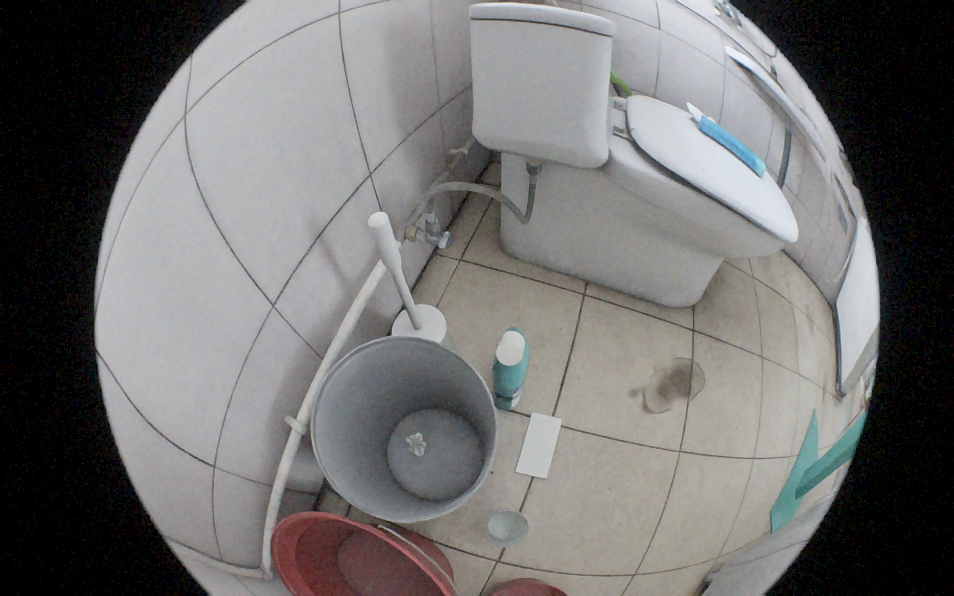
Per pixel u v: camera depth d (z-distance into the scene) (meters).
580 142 0.402
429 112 0.552
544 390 0.634
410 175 0.585
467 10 0.441
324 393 0.379
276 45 0.133
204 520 0.141
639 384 0.629
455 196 0.837
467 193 0.915
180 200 0.138
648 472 0.532
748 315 0.699
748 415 0.554
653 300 0.713
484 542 0.483
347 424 0.435
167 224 0.128
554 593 0.391
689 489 0.494
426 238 0.560
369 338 0.625
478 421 0.513
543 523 0.500
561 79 0.323
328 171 0.368
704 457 0.526
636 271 0.667
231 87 0.119
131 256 0.058
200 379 0.223
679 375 0.630
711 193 0.358
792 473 0.375
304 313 0.414
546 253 0.738
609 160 0.441
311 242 0.388
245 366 0.308
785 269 0.796
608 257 0.670
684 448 0.546
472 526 0.501
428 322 0.550
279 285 0.349
